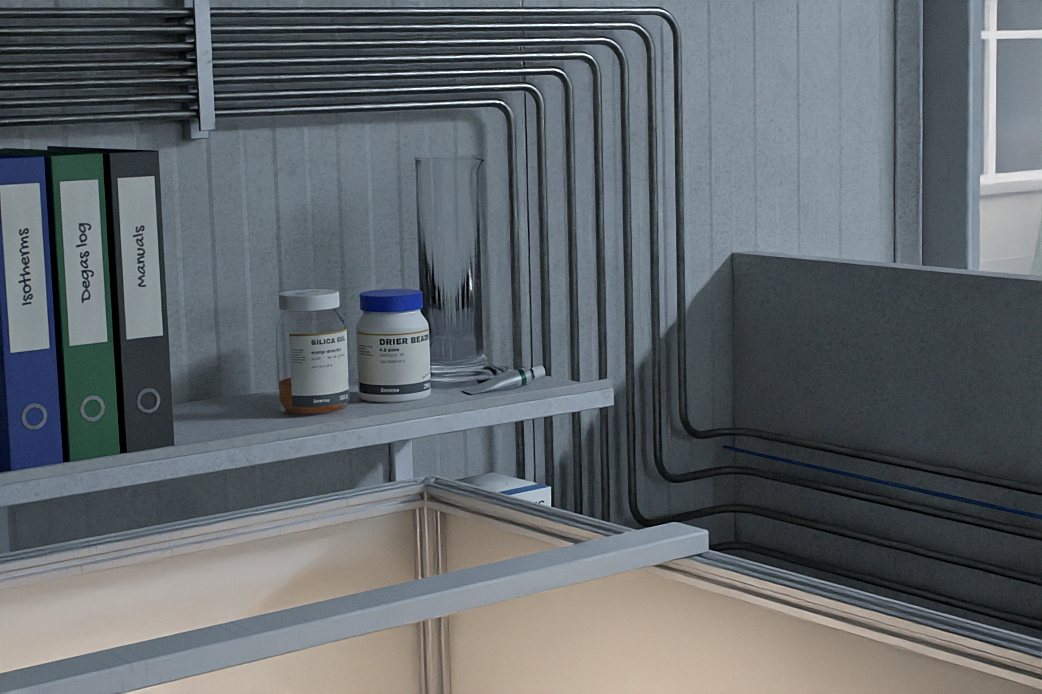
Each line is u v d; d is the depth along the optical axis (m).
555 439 2.656
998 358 2.441
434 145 2.482
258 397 2.306
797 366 2.740
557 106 2.600
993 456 2.465
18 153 2.055
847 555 2.699
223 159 2.297
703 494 2.840
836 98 2.929
